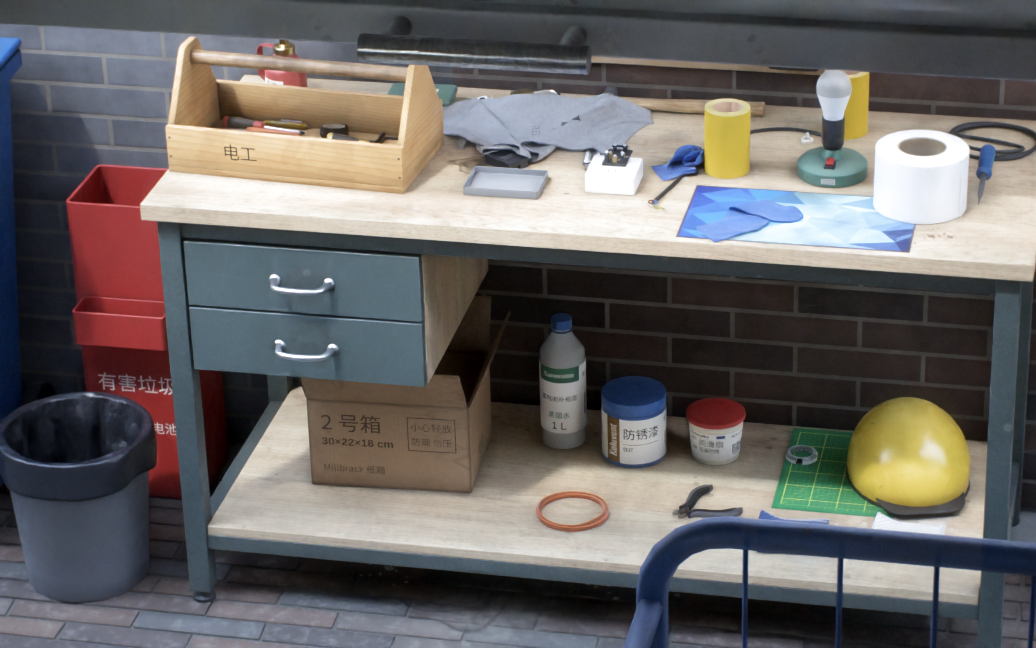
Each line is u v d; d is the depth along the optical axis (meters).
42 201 5.700
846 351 5.471
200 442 5.180
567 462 5.422
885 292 5.400
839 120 4.930
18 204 5.715
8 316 5.552
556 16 2.259
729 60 2.244
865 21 2.226
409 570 5.402
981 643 5.004
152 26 2.337
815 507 5.245
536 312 5.575
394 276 4.932
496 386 5.667
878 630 5.185
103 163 5.633
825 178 4.931
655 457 5.399
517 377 5.648
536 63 2.213
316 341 5.022
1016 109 5.185
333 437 5.319
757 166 5.027
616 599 5.294
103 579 5.310
